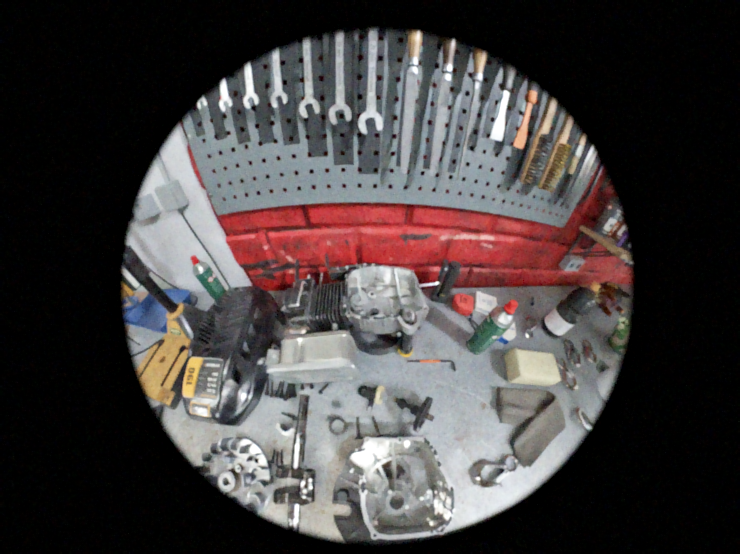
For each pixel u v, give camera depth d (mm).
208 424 269
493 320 359
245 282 587
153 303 497
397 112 269
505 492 203
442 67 187
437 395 375
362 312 443
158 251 430
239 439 252
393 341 474
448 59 173
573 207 400
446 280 531
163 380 278
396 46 179
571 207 401
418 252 554
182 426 246
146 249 411
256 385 330
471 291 647
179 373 305
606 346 430
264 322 423
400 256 562
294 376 303
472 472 244
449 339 491
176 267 494
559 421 270
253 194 358
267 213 421
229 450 233
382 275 475
